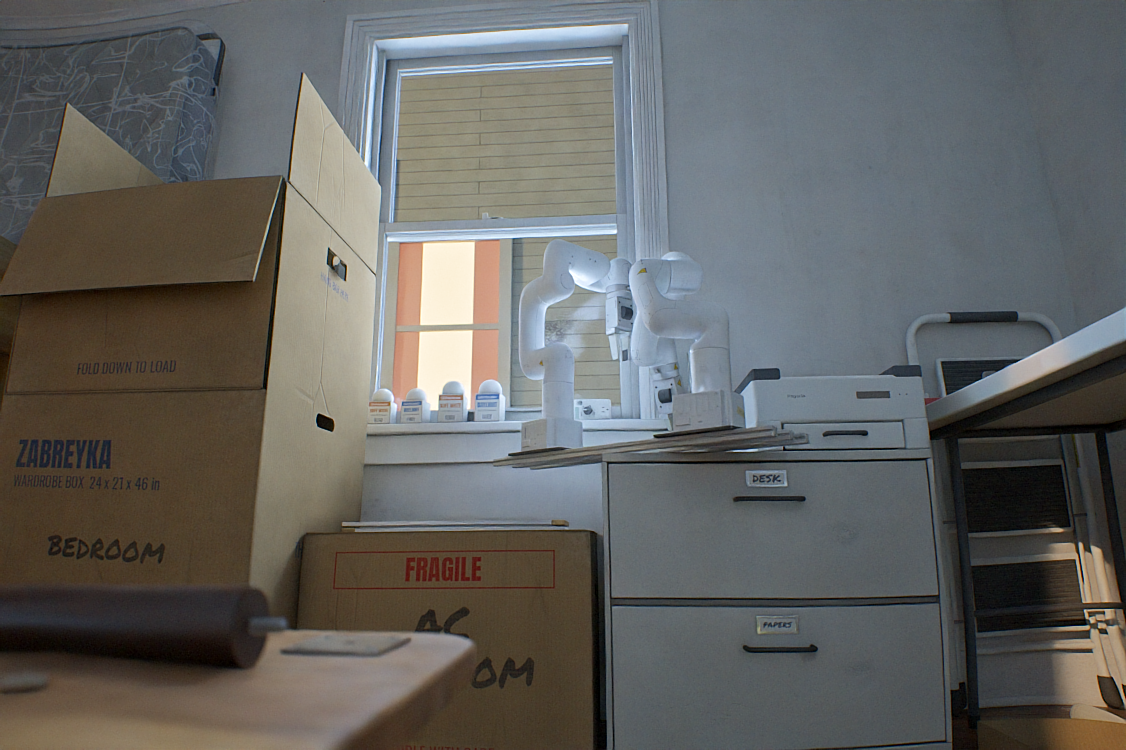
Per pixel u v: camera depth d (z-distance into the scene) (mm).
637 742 1318
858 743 1281
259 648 362
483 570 1380
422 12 2292
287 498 1370
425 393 2006
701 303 1414
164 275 1301
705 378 1375
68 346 1361
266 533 1287
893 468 1398
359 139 2208
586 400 1939
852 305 1958
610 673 1352
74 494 1284
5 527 1281
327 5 2365
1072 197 1875
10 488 1299
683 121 2141
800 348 1942
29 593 357
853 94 2115
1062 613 1627
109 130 2027
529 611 1355
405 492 1939
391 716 273
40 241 1381
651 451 1473
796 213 2038
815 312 1962
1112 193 1704
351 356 1714
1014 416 1477
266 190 1382
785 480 1407
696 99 2155
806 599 1380
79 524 1269
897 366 1471
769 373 1490
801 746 1290
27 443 1318
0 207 1999
